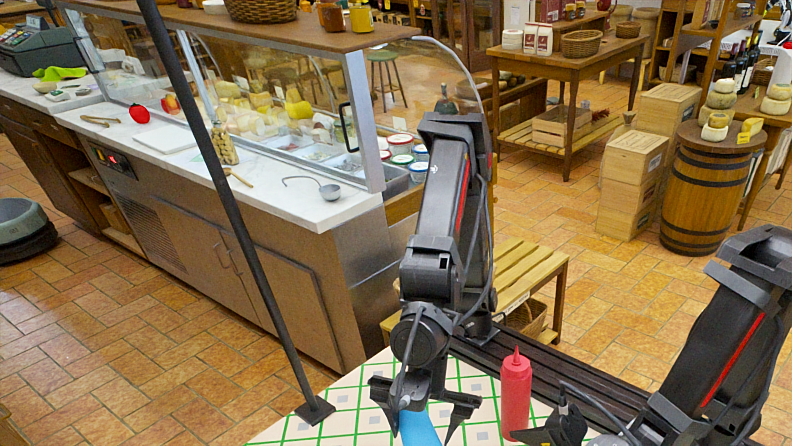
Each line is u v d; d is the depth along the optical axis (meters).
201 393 2.381
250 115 2.543
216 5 1.786
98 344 2.650
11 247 3.164
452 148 0.675
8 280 3.101
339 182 1.797
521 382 0.818
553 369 1.010
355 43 1.443
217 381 2.436
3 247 3.162
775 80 3.048
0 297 2.974
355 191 1.746
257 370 2.486
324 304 1.997
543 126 3.842
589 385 0.973
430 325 0.611
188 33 4.402
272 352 2.582
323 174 1.832
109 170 2.527
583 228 3.429
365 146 1.615
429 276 0.630
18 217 3.133
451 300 0.654
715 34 2.961
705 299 2.833
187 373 2.480
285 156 1.960
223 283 2.462
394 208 1.821
